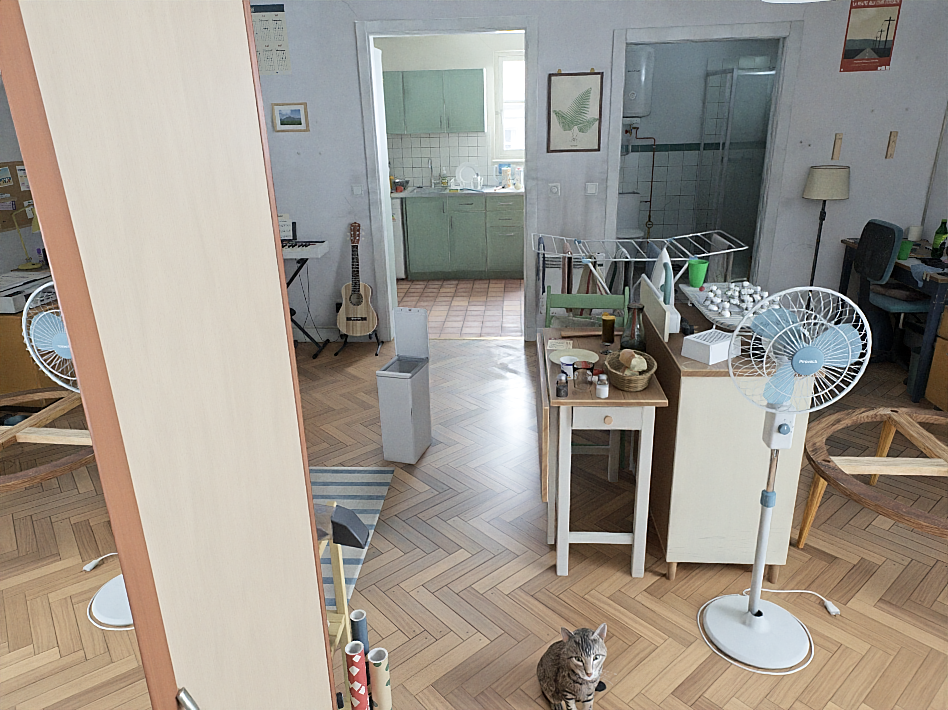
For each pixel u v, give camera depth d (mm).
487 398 4098
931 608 2340
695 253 7269
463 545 2721
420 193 6653
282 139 4714
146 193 649
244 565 876
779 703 1984
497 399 4080
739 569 2545
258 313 922
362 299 4871
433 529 2830
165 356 681
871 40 4275
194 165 744
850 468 2492
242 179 871
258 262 922
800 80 4381
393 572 2574
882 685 2040
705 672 2093
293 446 1063
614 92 4458
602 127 4551
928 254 4146
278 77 4576
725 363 2222
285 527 1027
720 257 3566
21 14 490
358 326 4891
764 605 2322
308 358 4851
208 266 775
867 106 4410
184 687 710
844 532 2750
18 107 485
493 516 2909
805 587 2446
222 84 815
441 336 5249
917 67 4317
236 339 850
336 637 1450
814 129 4475
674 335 2505
